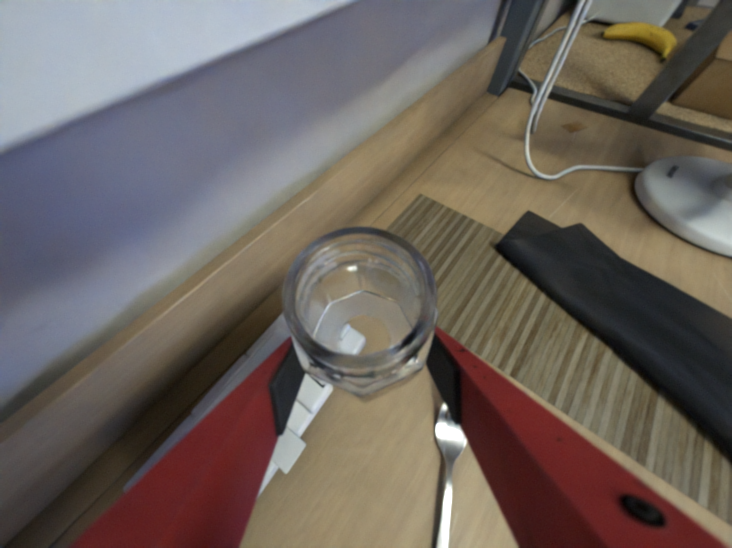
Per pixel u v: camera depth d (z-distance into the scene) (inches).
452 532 7.85
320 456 8.90
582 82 21.85
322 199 11.24
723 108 18.37
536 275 11.85
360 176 12.72
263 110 8.40
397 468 8.68
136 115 6.02
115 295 7.84
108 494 8.50
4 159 4.88
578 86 21.52
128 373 8.08
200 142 7.42
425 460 8.78
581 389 9.76
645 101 18.35
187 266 9.30
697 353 10.24
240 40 2.93
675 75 16.82
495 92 20.94
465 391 2.65
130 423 9.33
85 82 2.20
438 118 16.43
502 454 1.97
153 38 2.38
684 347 10.37
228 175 8.66
